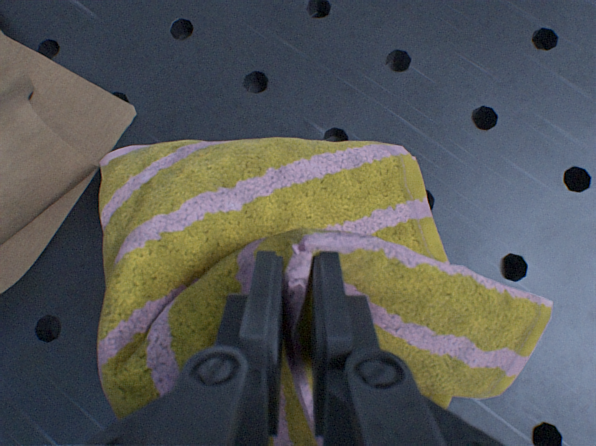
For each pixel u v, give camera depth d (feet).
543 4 0.700
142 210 0.554
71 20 0.748
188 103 0.708
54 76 0.723
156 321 0.473
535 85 0.677
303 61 0.708
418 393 0.244
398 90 0.690
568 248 0.631
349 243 0.412
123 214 0.587
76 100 0.714
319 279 0.350
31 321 0.660
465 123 0.673
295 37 0.717
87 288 0.664
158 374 0.455
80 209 0.687
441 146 0.669
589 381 0.598
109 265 0.583
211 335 0.454
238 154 0.586
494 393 0.555
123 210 0.590
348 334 0.279
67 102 0.714
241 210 0.555
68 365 0.645
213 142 0.629
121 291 0.492
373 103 0.688
